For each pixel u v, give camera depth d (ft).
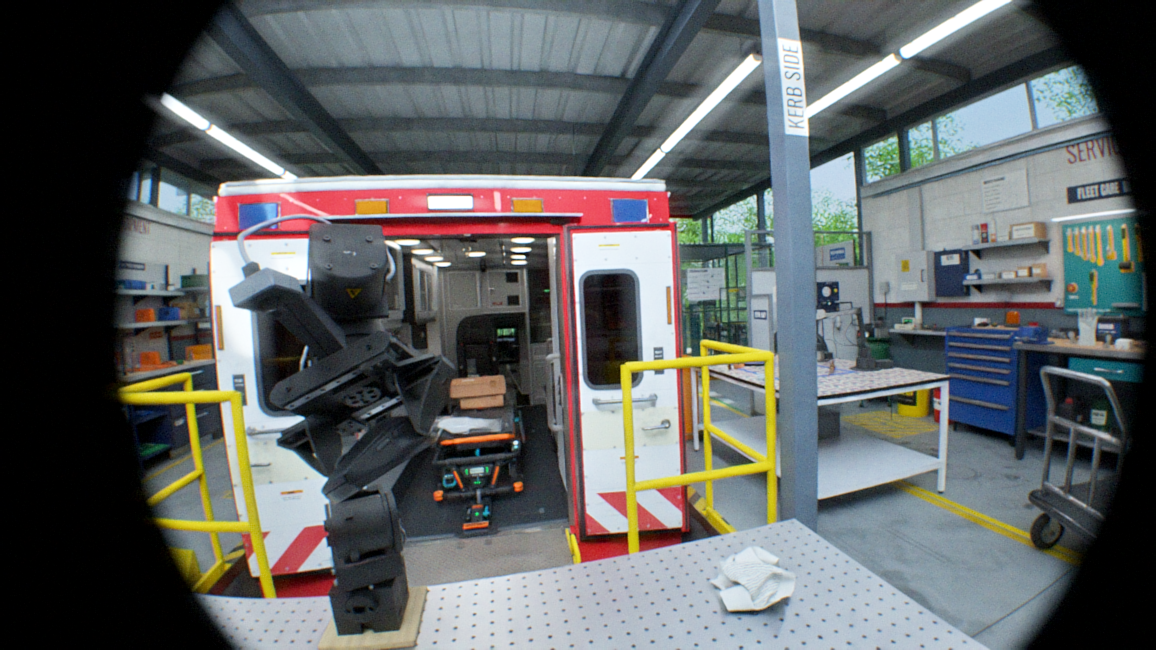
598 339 8.379
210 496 9.469
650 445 8.215
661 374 8.187
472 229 7.739
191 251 15.763
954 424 12.573
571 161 20.467
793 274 6.012
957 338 12.243
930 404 14.874
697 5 8.198
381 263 1.195
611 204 8.332
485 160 19.492
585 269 8.010
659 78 11.198
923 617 1.730
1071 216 9.408
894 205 15.984
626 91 13.414
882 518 8.043
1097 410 8.815
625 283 8.487
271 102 12.896
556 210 8.123
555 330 9.316
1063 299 10.345
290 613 1.859
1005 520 7.301
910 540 7.165
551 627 1.875
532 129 16.411
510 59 12.088
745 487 9.978
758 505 9.051
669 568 2.311
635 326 8.559
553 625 1.888
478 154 19.407
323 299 1.172
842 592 1.988
